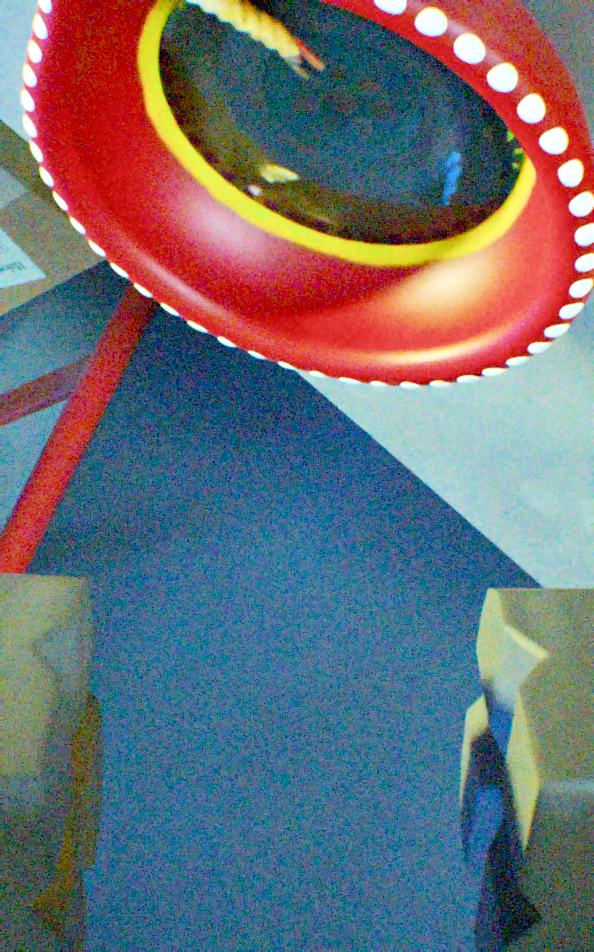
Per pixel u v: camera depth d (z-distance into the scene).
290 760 0.797
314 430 1.010
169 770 0.886
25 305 1.399
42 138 0.176
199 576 1.010
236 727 0.859
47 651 0.064
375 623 0.816
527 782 0.058
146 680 0.978
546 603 0.067
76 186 0.184
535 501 0.265
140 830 0.869
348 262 0.201
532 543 0.279
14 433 1.366
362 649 0.810
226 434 1.115
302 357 0.200
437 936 0.627
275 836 0.765
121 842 0.877
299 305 0.202
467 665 0.731
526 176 0.174
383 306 0.199
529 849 0.058
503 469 0.259
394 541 0.851
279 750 0.811
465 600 0.765
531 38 0.147
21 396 0.957
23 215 0.905
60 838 0.060
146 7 0.169
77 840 0.066
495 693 0.067
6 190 0.886
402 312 0.197
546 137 0.144
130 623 1.047
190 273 0.199
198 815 0.832
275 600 0.913
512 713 0.066
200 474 1.107
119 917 0.828
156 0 0.168
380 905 0.669
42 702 0.059
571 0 0.160
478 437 0.253
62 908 0.062
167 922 0.789
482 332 0.183
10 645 0.063
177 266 0.198
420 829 0.682
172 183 0.196
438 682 0.741
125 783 0.917
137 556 1.106
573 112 0.151
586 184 0.150
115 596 1.093
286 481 0.996
